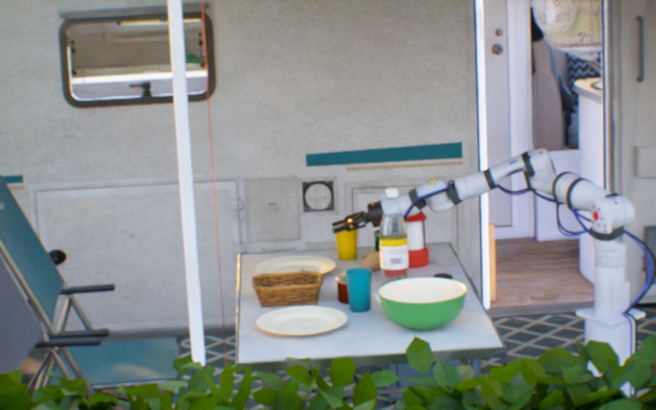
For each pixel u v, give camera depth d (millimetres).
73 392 1439
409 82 6182
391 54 6152
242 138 6197
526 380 1474
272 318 4051
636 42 6127
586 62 8341
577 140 7517
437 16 6127
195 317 3787
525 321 6277
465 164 6273
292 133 6204
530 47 7476
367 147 6234
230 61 6123
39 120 6134
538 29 7480
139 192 6207
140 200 6214
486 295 6459
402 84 6183
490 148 7582
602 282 4044
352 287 4100
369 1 6098
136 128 6164
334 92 6175
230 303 6334
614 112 6229
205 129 6181
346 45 6134
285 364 3748
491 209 7654
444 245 4798
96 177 6201
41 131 6145
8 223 4494
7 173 6176
